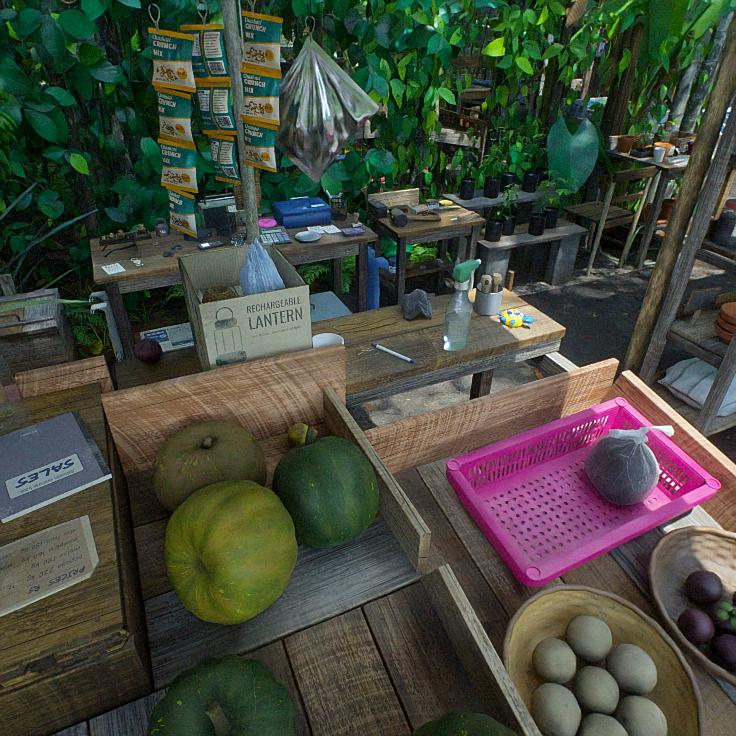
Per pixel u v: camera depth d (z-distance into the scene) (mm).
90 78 2780
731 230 2214
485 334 1475
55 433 967
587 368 1333
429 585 881
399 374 1329
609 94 4499
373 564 932
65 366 1080
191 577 789
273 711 660
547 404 1326
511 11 3652
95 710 734
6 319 2378
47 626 681
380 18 3184
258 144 1186
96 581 735
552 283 4059
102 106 3427
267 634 827
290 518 815
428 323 1522
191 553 781
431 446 1221
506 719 735
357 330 1478
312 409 1216
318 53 1144
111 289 2361
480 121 5440
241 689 668
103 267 2353
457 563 1067
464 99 7579
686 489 1180
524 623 953
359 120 1198
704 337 2431
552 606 976
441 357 1377
